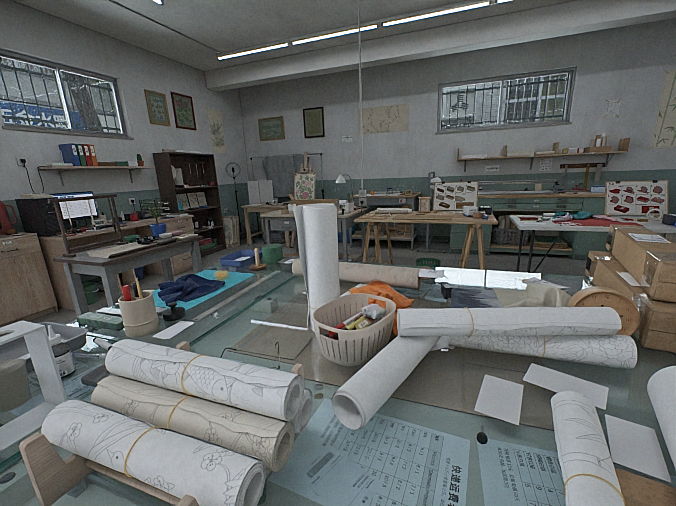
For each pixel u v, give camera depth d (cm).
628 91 417.1
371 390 53.9
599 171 445.2
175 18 351.2
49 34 332.2
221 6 330.4
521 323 64.5
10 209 311.2
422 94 503.4
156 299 115.6
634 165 434.1
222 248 556.4
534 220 287.6
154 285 384.4
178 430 45.2
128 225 358.0
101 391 51.7
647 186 279.0
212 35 397.1
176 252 251.1
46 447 42.3
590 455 40.7
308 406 50.5
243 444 41.4
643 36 399.0
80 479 46.5
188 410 45.7
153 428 43.4
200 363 47.9
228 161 597.2
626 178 440.5
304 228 81.4
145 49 431.3
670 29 389.2
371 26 376.9
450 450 56.0
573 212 427.0
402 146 533.9
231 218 555.3
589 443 42.4
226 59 480.3
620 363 64.3
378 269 118.1
